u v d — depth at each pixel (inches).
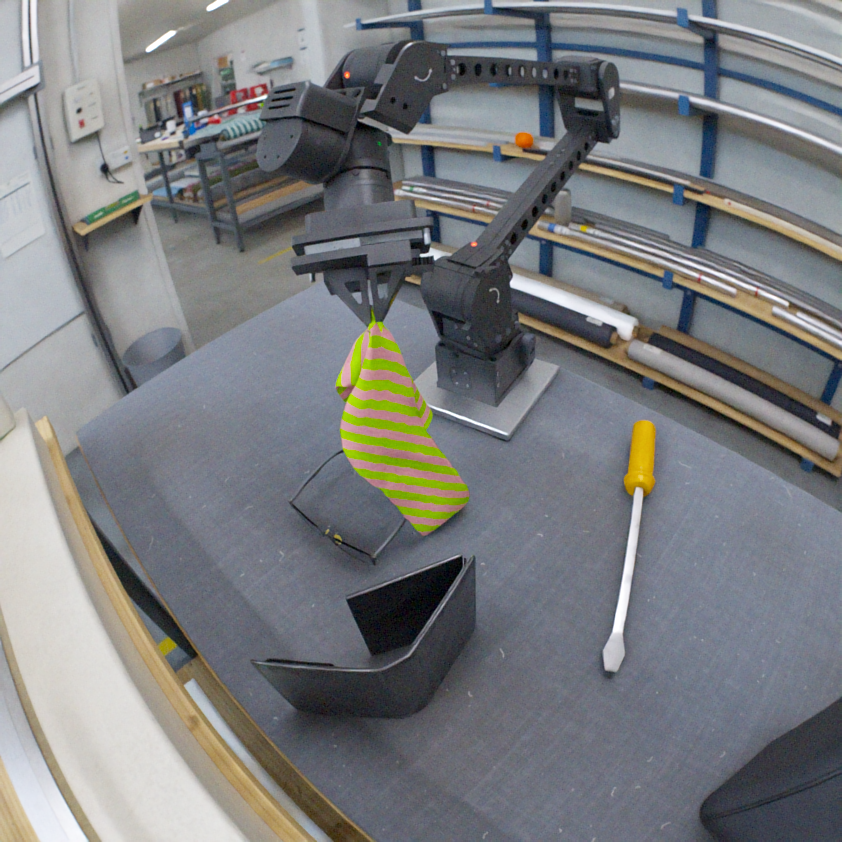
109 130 55.45
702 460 22.76
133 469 25.10
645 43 53.87
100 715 9.45
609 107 22.96
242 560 20.58
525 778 13.42
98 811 7.31
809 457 58.88
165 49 276.77
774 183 54.28
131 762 8.61
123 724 9.37
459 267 21.76
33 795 8.76
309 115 12.05
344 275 15.02
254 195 140.72
